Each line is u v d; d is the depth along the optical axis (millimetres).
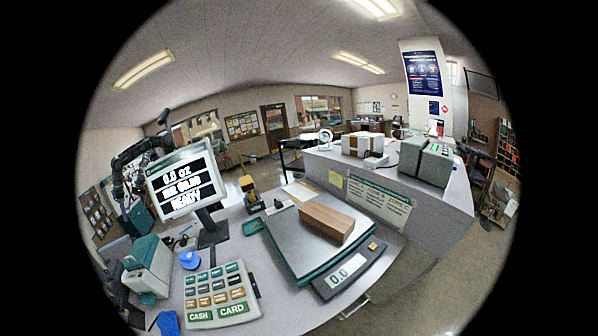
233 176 3910
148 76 654
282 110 4954
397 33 744
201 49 950
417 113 1511
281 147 1784
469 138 1149
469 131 1047
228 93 3676
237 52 1493
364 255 311
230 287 267
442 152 223
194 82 1920
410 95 1458
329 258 304
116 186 175
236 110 4090
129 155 237
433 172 256
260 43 1408
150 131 2498
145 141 316
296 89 4851
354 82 4729
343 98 6177
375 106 5396
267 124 4826
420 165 294
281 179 3104
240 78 2844
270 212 580
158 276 201
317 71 3376
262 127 4835
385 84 4263
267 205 685
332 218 374
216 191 428
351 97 6417
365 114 6136
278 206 584
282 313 220
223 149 4100
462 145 777
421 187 281
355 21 797
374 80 4059
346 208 472
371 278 265
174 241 458
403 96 3820
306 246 353
